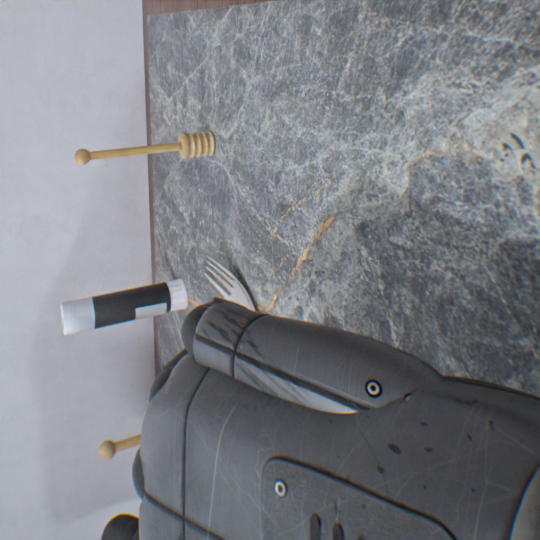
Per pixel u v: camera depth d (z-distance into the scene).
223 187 0.379
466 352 0.176
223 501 0.112
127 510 0.706
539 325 0.150
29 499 0.649
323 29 0.241
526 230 0.151
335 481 0.098
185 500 0.119
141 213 0.633
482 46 0.161
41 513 0.659
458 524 0.083
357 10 0.217
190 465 0.120
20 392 0.619
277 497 0.104
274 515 0.103
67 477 0.663
